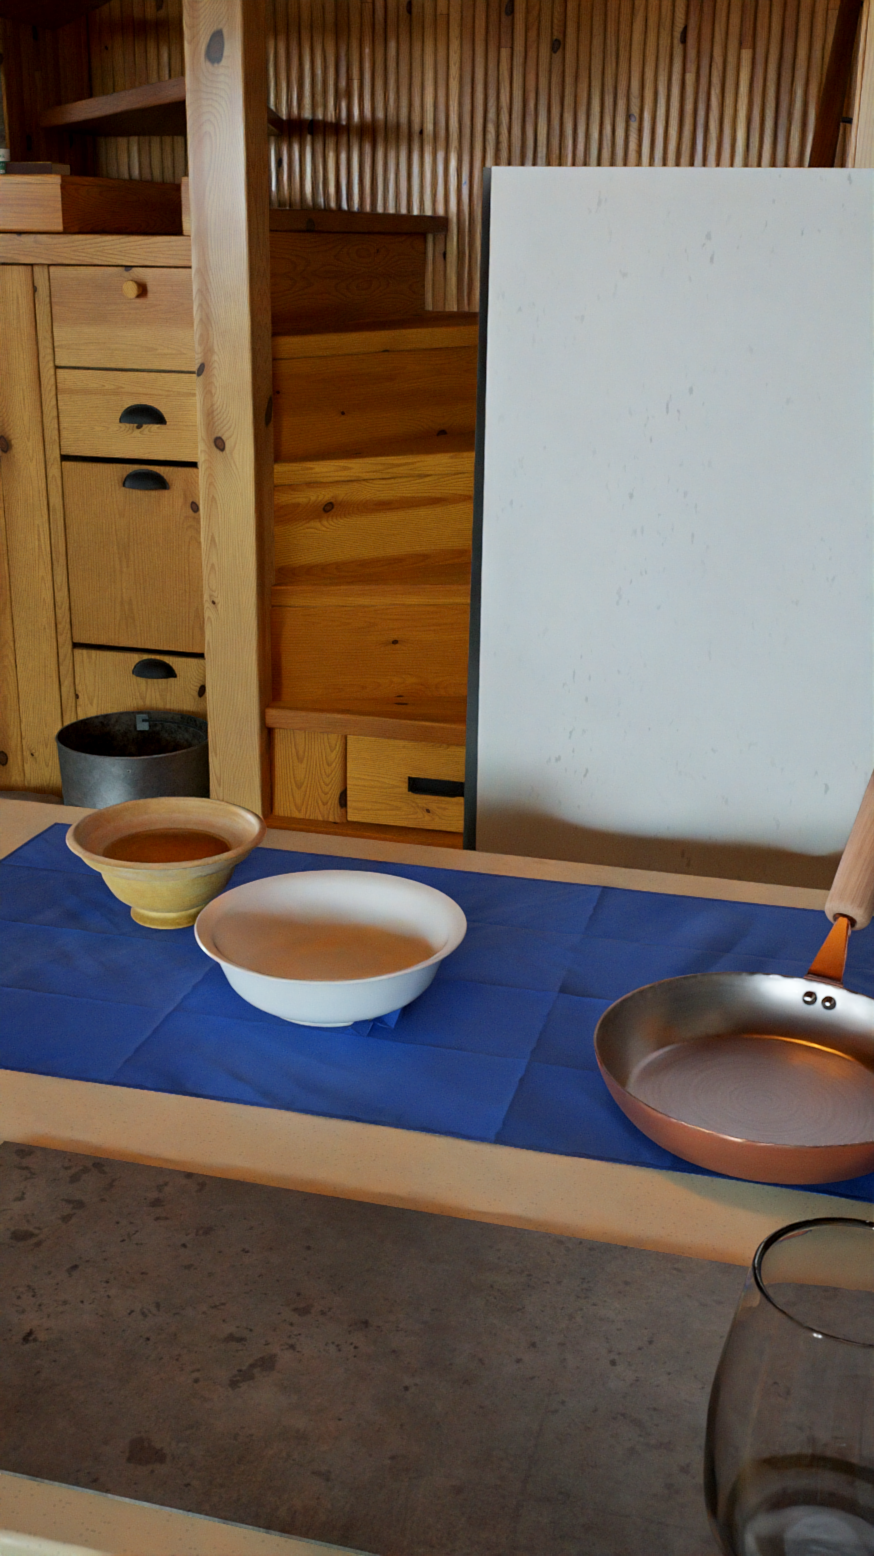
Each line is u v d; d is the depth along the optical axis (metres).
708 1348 0.647
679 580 1.213
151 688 3.382
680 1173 0.772
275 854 1.157
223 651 3.017
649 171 1.125
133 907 1.042
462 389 3.468
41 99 3.864
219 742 3.080
